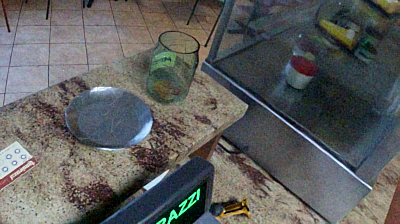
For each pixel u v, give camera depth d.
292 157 0.711
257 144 0.765
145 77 0.624
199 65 2.751
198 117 0.580
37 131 0.462
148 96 0.586
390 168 0.942
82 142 0.472
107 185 0.431
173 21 3.226
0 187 0.376
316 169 0.679
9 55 2.226
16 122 0.462
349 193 0.643
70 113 0.488
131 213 0.307
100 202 0.409
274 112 0.701
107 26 2.849
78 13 2.904
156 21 3.139
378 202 0.817
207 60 0.768
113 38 2.728
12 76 2.077
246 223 0.674
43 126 0.472
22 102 0.494
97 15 2.955
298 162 0.705
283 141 0.710
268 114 0.709
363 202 0.803
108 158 0.465
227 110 0.615
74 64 2.347
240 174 0.773
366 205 0.798
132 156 0.479
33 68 2.193
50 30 2.595
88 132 0.484
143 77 0.623
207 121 0.579
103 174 0.442
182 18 3.327
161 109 0.570
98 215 0.414
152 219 0.310
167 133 0.532
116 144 0.482
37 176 0.408
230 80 0.746
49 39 2.498
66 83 0.555
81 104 0.515
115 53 2.573
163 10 3.359
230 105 0.629
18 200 0.374
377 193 0.842
